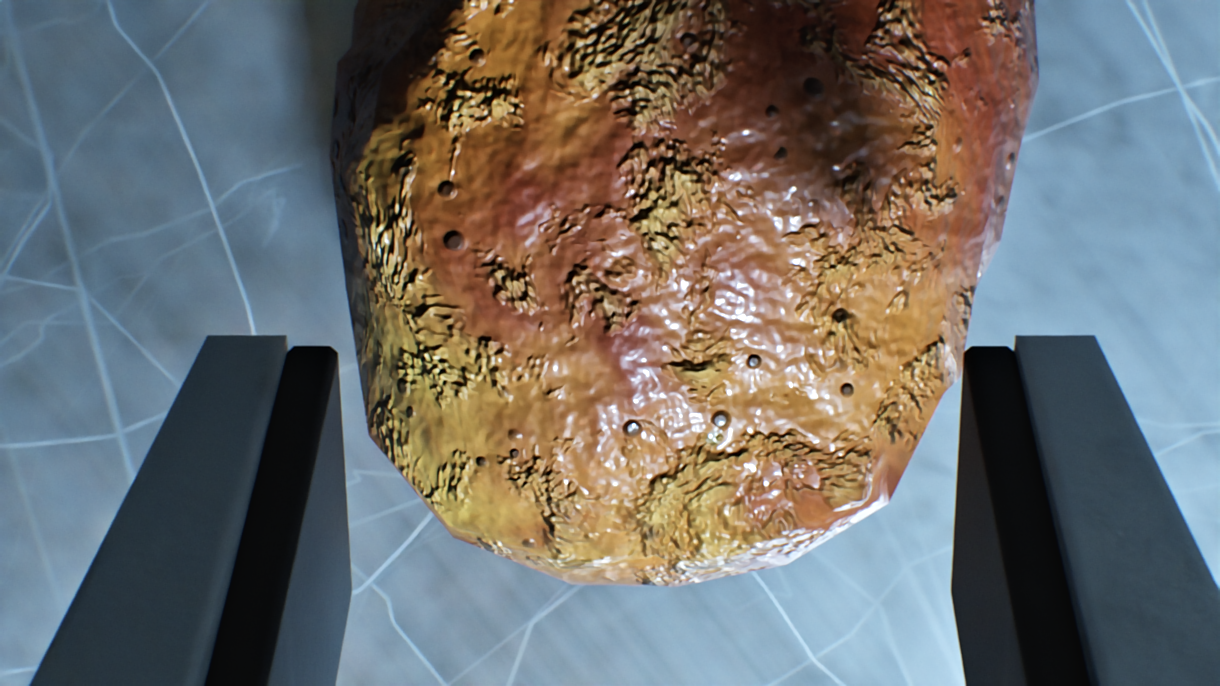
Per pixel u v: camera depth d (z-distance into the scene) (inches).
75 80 6.22
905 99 5.28
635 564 5.51
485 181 5.26
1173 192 6.09
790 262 5.26
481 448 5.35
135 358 6.31
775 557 5.50
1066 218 6.11
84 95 6.22
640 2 5.20
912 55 5.34
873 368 5.36
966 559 4.38
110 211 6.26
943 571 6.26
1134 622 3.68
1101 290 6.13
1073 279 6.13
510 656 6.36
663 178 5.19
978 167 5.46
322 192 6.22
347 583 4.57
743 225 5.23
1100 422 4.16
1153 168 6.08
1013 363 4.37
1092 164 6.09
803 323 5.30
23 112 6.24
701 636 6.33
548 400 5.28
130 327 6.30
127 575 3.80
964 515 4.41
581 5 5.22
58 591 6.41
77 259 6.28
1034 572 3.84
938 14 5.36
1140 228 6.11
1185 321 6.13
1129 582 3.77
